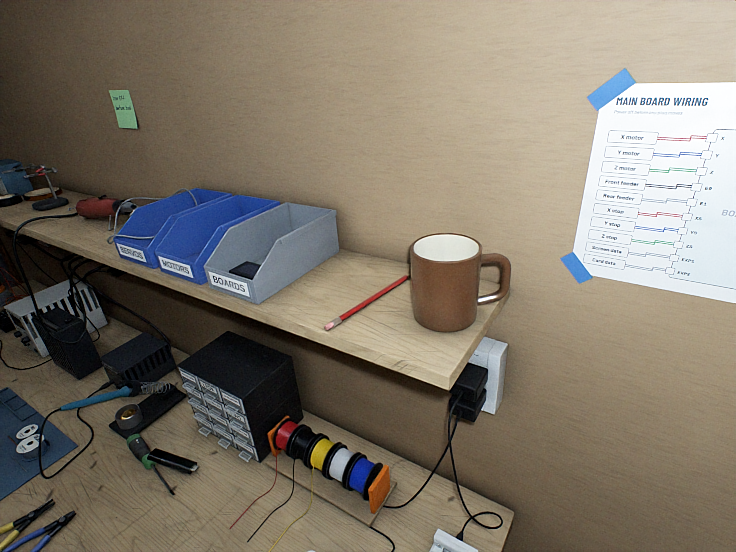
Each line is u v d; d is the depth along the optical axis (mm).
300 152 691
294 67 626
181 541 762
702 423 524
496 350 617
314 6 567
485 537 731
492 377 627
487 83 491
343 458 792
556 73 450
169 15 718
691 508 583
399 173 606
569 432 639
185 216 719
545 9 431
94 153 1059
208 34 689
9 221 1009
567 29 428
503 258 486
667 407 540
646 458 587
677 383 520
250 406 835
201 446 947
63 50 938
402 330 511
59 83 1007
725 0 360
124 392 972
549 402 635
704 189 422
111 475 896
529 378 636
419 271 476
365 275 642
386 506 789
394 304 564
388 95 564
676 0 376
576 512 700
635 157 443
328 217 675
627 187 458
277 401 903
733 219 420
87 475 901
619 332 532
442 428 792
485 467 773
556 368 604
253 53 656
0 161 1222
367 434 936
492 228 565
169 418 1028
